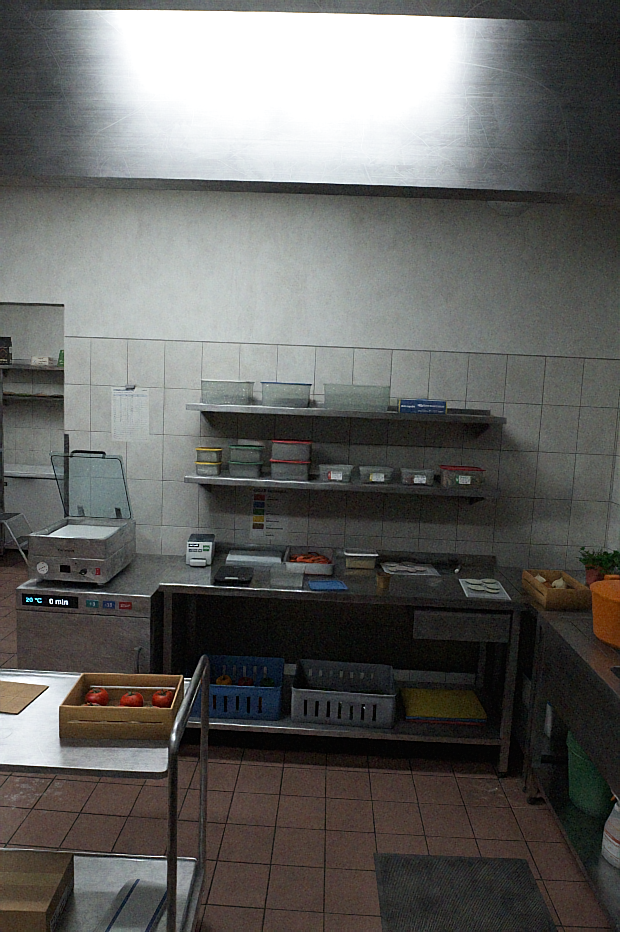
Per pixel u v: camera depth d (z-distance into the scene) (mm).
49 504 6229
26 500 6233
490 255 3150
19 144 704
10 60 694
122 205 3186
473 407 3239
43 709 1726
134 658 2667
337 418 3271
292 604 3393
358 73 683
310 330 3224
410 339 3211
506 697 2809
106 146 701
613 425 3223
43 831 2379
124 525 3056
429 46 677
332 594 2757
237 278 3207
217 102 692
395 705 2889
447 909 2085
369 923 2025
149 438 3318
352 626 3395
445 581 3004
